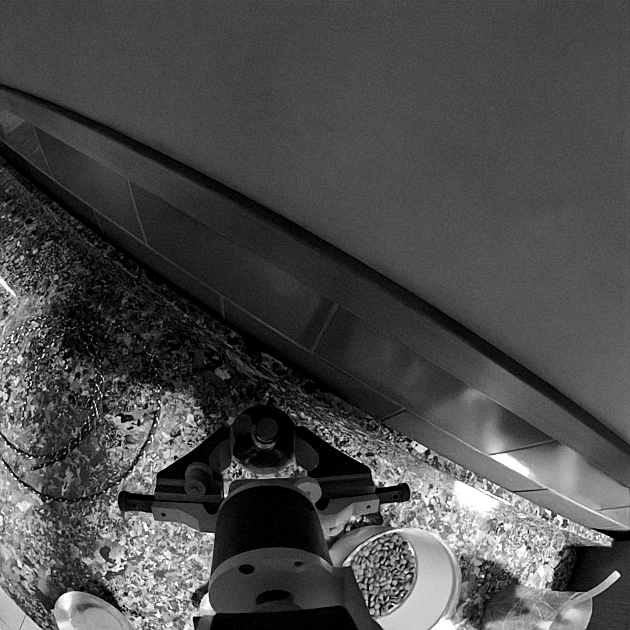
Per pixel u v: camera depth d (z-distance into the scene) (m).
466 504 0.338
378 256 0.160
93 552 0.224
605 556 0.278
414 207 0.128
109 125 0.181
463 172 0.106
